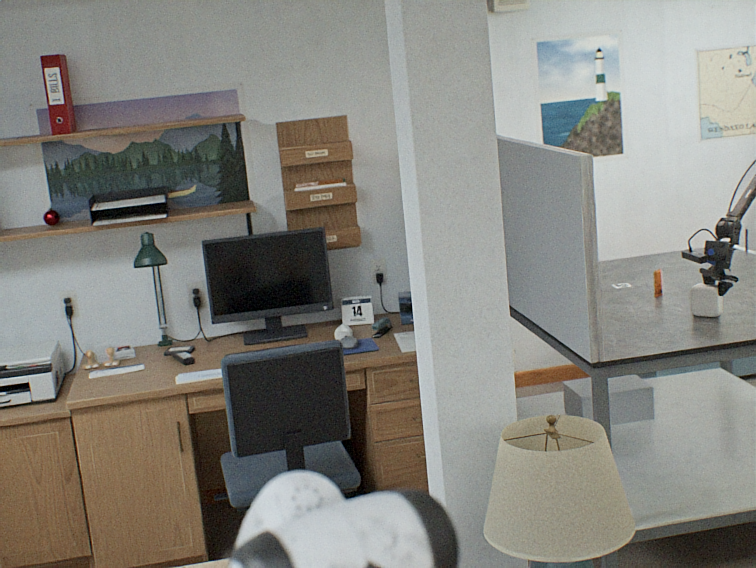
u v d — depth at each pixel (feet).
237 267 14.459
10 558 13.517
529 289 13.218
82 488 13.579
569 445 7.704
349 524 3.187
